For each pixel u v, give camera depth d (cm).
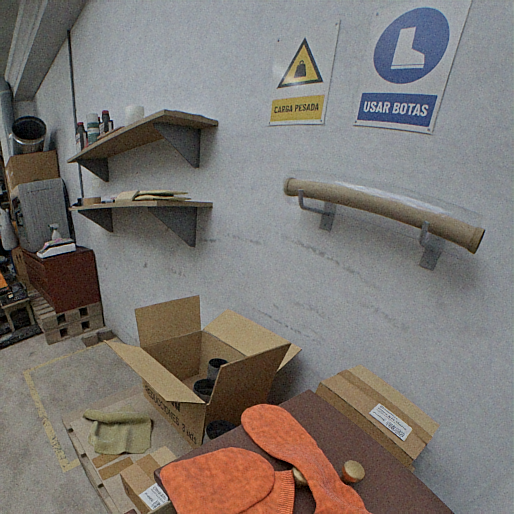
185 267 117.1
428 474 66.0
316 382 90.7
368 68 18.9
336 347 77.0
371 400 54.8
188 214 91.3
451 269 37.5
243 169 63.7
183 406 86.0
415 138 24.7
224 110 50.9
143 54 46.7
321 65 24.1
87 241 193.5
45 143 158.5
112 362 208.2
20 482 135.1
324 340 79.5
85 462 94.6
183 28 31.2
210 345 105.0
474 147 17.4
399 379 63.5
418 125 22.1
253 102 43.2
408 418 51.6
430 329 49.5
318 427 38.4
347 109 29.7
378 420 50.5
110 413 97.7
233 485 30.3
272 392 112.8
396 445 46.7
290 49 24.3
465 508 53.6
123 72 58.9
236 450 34.2
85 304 221.8
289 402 41.8
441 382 52.9
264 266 82.9
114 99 75.0
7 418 166.8
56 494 131.6
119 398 113.6
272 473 31.4
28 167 148.3
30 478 137.1
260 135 50.7
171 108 62.1
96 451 91.7
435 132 20.8
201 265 107.9
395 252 46.6
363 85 22.7
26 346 231.3
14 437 155.8
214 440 36.1
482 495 48.5
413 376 59.4
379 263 51.7
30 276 266.9
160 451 78.2
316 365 87.2
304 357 90.0
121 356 76.6
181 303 92.4
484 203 23.1
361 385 58.3
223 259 96.0
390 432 48.5
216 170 71.2
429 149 24.3
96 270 207.1
